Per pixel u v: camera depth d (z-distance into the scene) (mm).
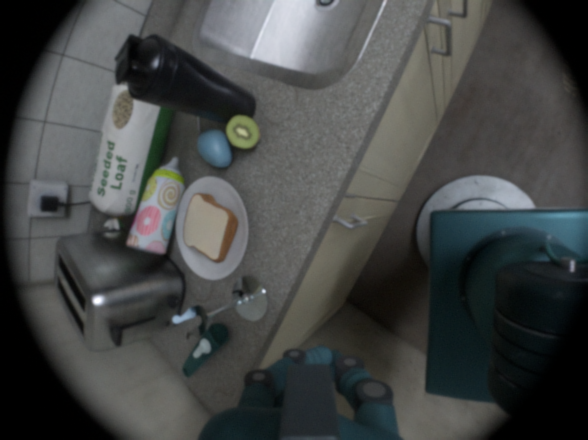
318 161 406
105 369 520
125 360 566
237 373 486
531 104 932
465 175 1063
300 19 617
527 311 174
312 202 410
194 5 570
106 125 509
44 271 613
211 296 520
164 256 572
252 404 122
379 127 476
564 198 876
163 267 537
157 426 462
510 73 967
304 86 418
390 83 356
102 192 526
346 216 573
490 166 1015
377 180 640
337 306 1091
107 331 422
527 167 946
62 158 551
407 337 1166
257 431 76
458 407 855
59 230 612
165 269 535
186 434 475
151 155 565
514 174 970
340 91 389
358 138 375
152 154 566
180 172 546
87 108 550
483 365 365
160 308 505
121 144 508
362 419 123
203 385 537
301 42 615
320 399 65
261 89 463
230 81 411
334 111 393
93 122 575
